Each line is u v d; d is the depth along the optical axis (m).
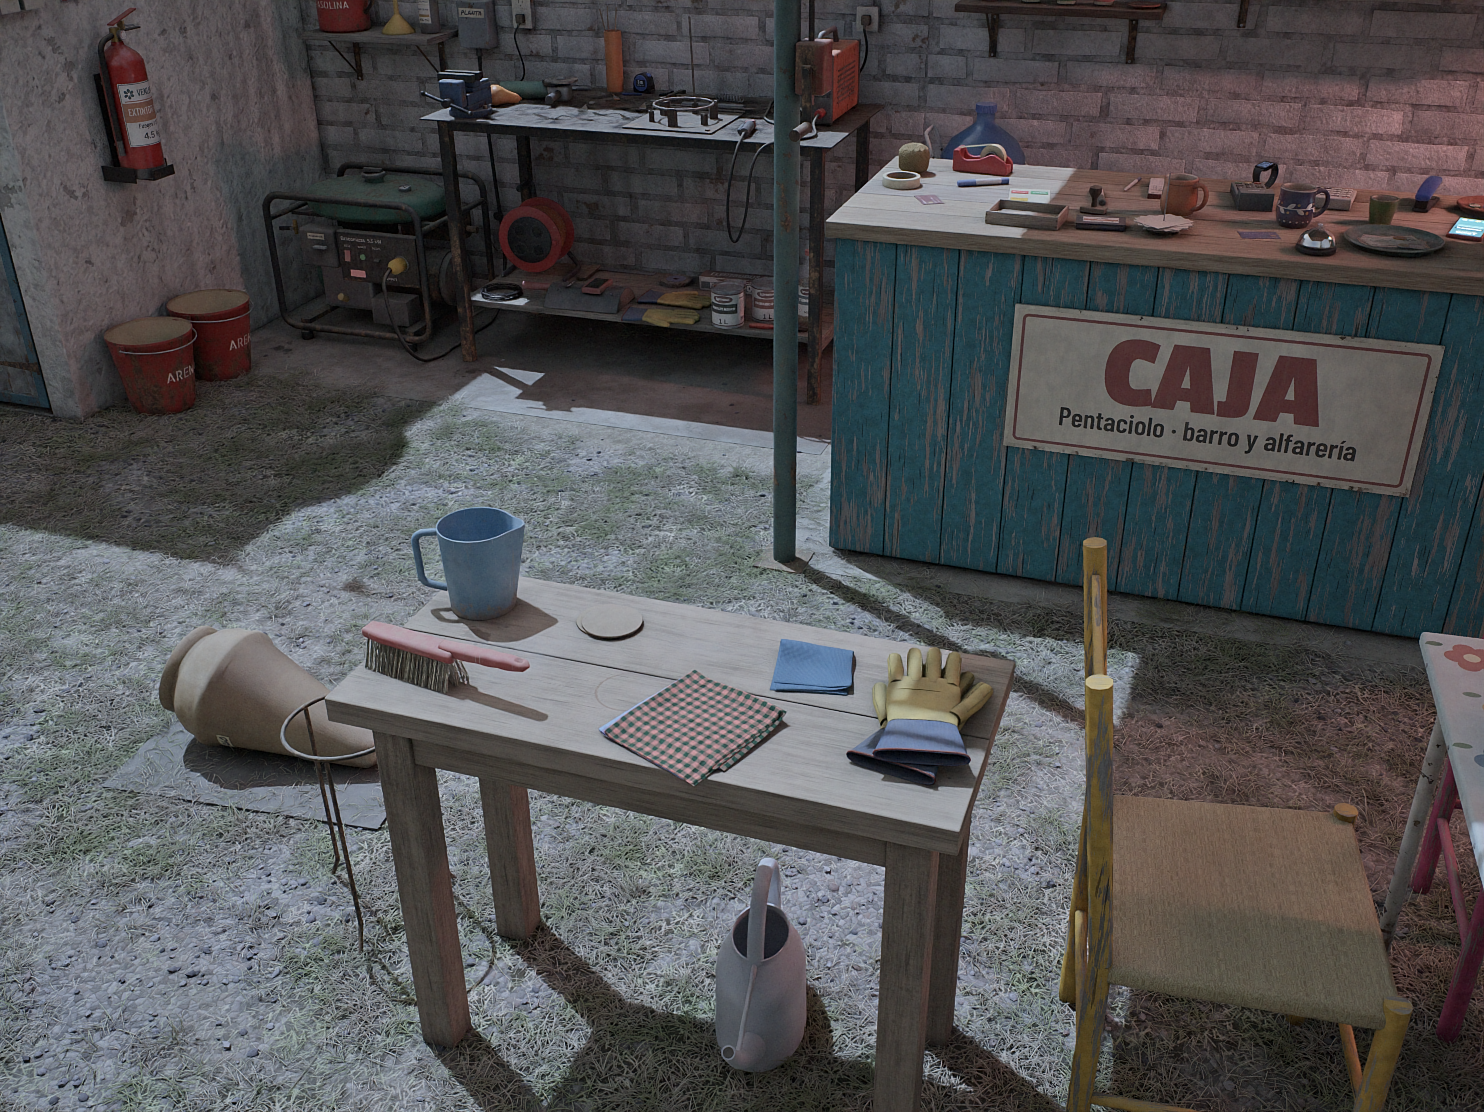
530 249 5.126
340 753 2.941
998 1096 2.247
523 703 1.976
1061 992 2.414
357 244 5.054
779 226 3.328
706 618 2.171
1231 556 3.440
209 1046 2.349
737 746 1.866
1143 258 3.165
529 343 5.247
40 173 4.324
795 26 3.115
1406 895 2.641
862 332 3.489
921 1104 2.233
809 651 2.050
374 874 2.715
